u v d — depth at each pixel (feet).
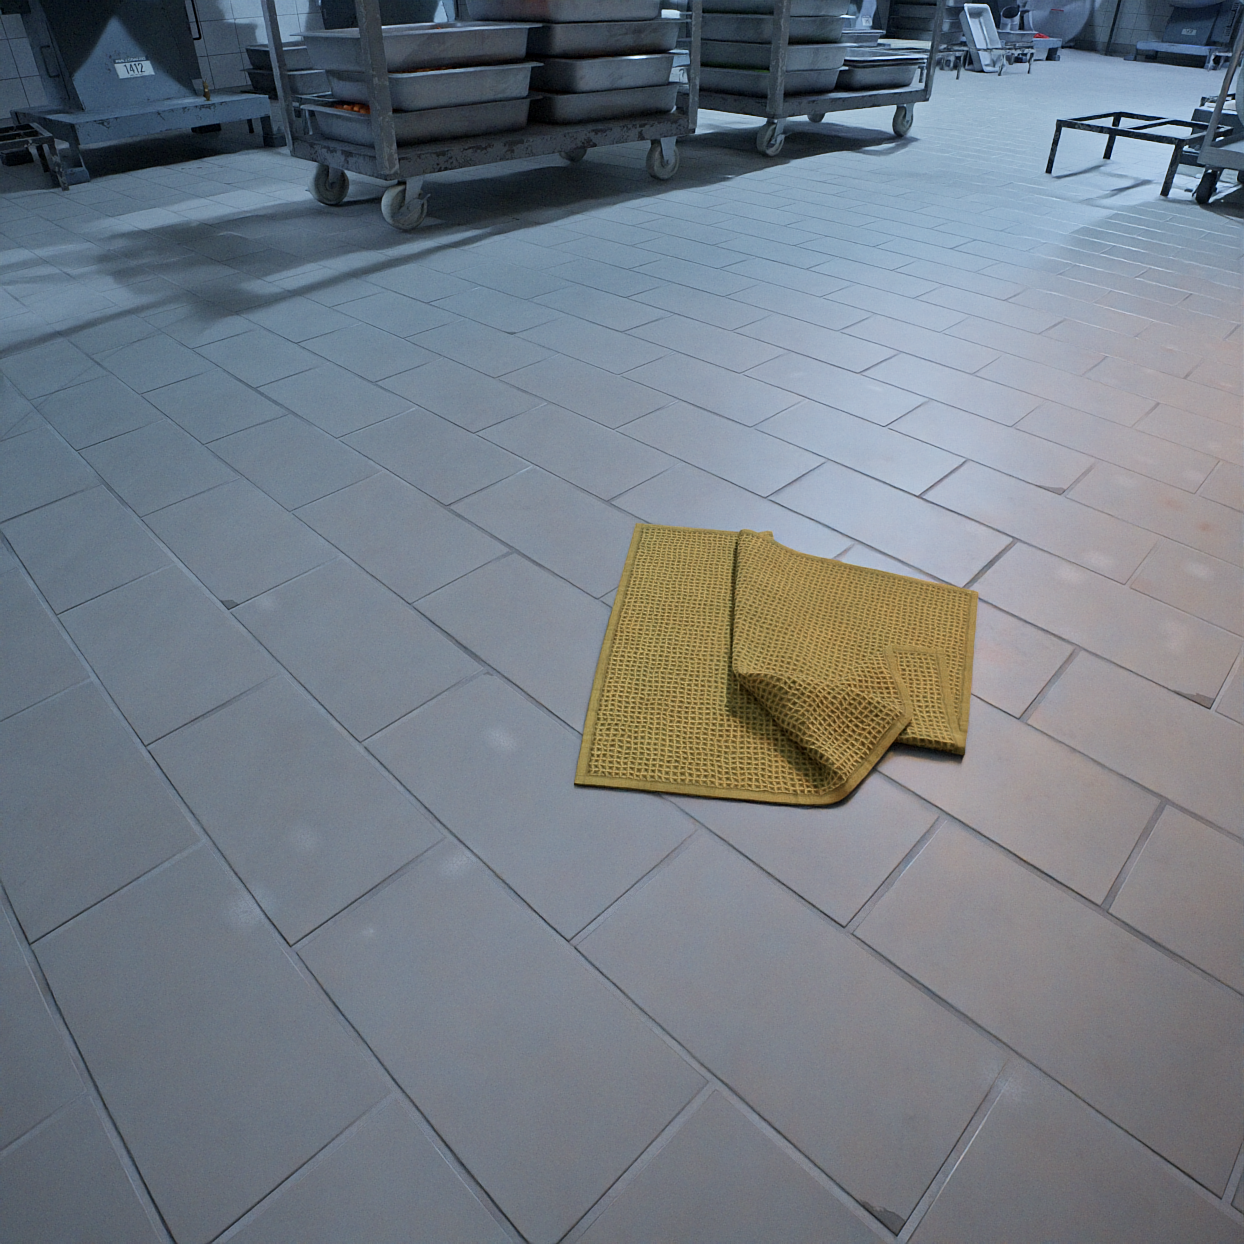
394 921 2.057
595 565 3.249
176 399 4.519
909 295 5.872
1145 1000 1.866
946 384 4.629
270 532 3.443
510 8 7.635
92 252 7.110
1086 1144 1.626
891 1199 1.561
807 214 7.762
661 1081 1.753
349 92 7.413
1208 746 2.493
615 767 2.448
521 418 4.251
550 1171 1.610
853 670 2.719
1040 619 2.990
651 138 8.314
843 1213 1.544
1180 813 2.294
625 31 7.868
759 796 2.361
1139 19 32.312
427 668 2.792
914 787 2.390
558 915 2.076
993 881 2.137
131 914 2.049
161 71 10.901
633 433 4.117
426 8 13.333
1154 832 2.245
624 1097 1.726
